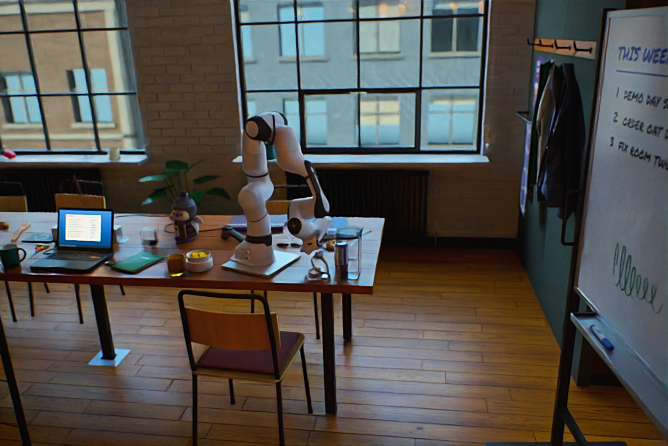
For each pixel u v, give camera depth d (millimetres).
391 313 3783
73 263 2753
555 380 3008
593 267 1948
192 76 4752
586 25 2896
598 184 1895
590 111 1920
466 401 2863
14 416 2866
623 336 1744
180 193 3010
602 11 1816
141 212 5237
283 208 3702
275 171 4914
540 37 3976
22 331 3712
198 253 2701
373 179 4668
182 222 3012
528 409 2787
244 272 2617
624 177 1717
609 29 1794
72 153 5237
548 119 3202
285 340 2573
